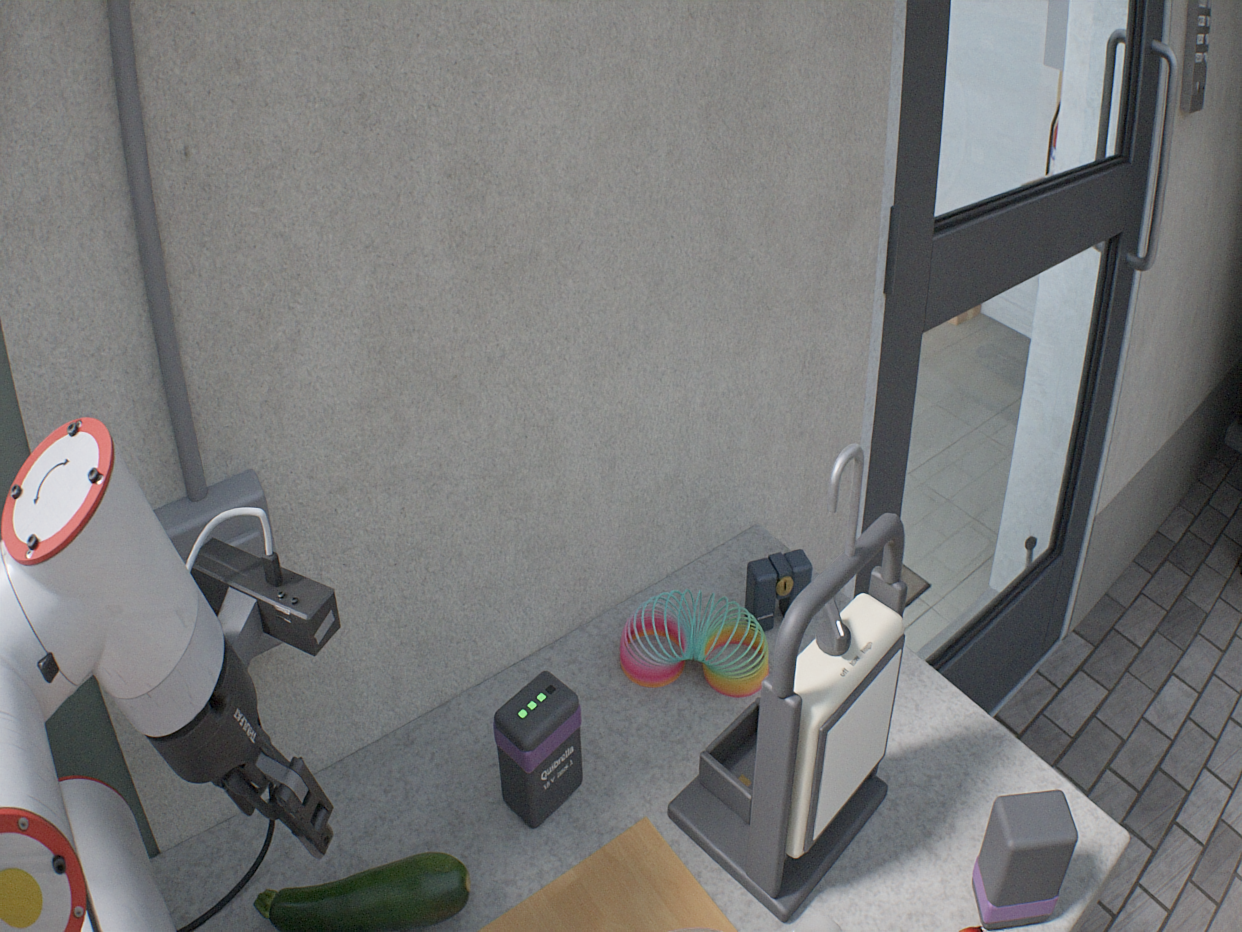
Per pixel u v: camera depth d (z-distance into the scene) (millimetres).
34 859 309
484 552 918
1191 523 2556
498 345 849
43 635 393
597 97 827
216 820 811
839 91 1023
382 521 830
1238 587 2298
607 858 791
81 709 694
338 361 752
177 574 466
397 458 819
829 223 1086
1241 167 2191
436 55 717
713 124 923
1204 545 2465
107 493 405
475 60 740
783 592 1002
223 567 578
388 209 736
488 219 799
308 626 543
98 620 414
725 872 779
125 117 564
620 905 753
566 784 834
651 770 872
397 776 866
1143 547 2478
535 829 819
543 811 816
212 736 502
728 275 1007
